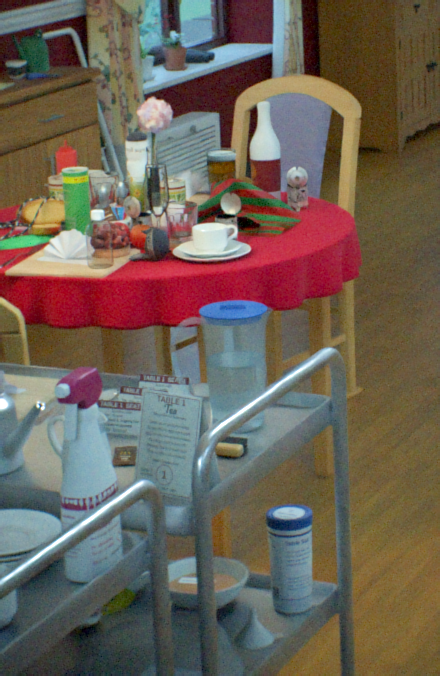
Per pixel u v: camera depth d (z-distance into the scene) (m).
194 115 8.584
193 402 2.735
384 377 6.143
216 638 2.697
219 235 4.567
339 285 4.699
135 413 3.029
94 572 2.457
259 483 5.244
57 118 6.922
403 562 4.674
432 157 9.737
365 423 5.706
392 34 9.722
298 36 9.425
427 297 7.082
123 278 4.435
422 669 4.105
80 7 7.679
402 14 9.759
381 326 6.724
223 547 4.674
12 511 2.600
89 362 6.428
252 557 4.739
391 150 9.879
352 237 4.827
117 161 7.749
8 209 5.228
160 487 2.762
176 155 8.281
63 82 6.990
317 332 5.159
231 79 9.043
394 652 4.190
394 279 7.358
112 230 4.580
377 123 9.874
